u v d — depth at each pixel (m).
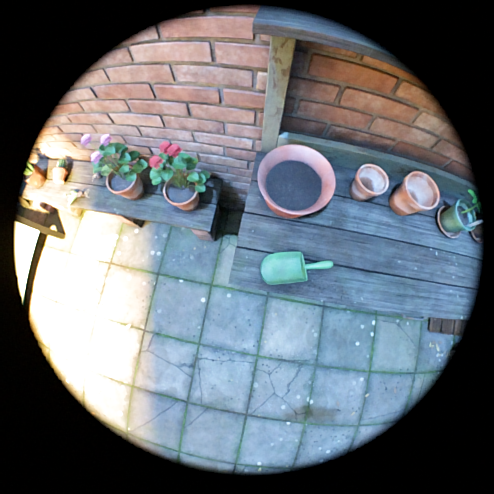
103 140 0.754
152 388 1.255
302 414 1.222
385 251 0.656
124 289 1.415
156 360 1.302
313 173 0.655
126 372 1.275
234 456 1.144
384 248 0.658
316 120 0.647
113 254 1.477
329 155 0.692
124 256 1.473
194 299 1.403
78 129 0.864
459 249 0.659
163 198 1.087
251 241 0.662
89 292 1.404
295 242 0.662
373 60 0.407
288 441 1.175
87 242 1.497
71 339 1.316
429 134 0.563
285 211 0.575
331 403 1.237
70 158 1.163
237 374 1.288
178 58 0.501
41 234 1.510
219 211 1.485
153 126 0.809
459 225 0.585
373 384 1.262
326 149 0.667
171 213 1.066
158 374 1.279
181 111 0.700
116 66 0.534
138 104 0.687
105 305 1.384
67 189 1.104
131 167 0.983
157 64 0.527
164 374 1.280
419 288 0.626
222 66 0.520
